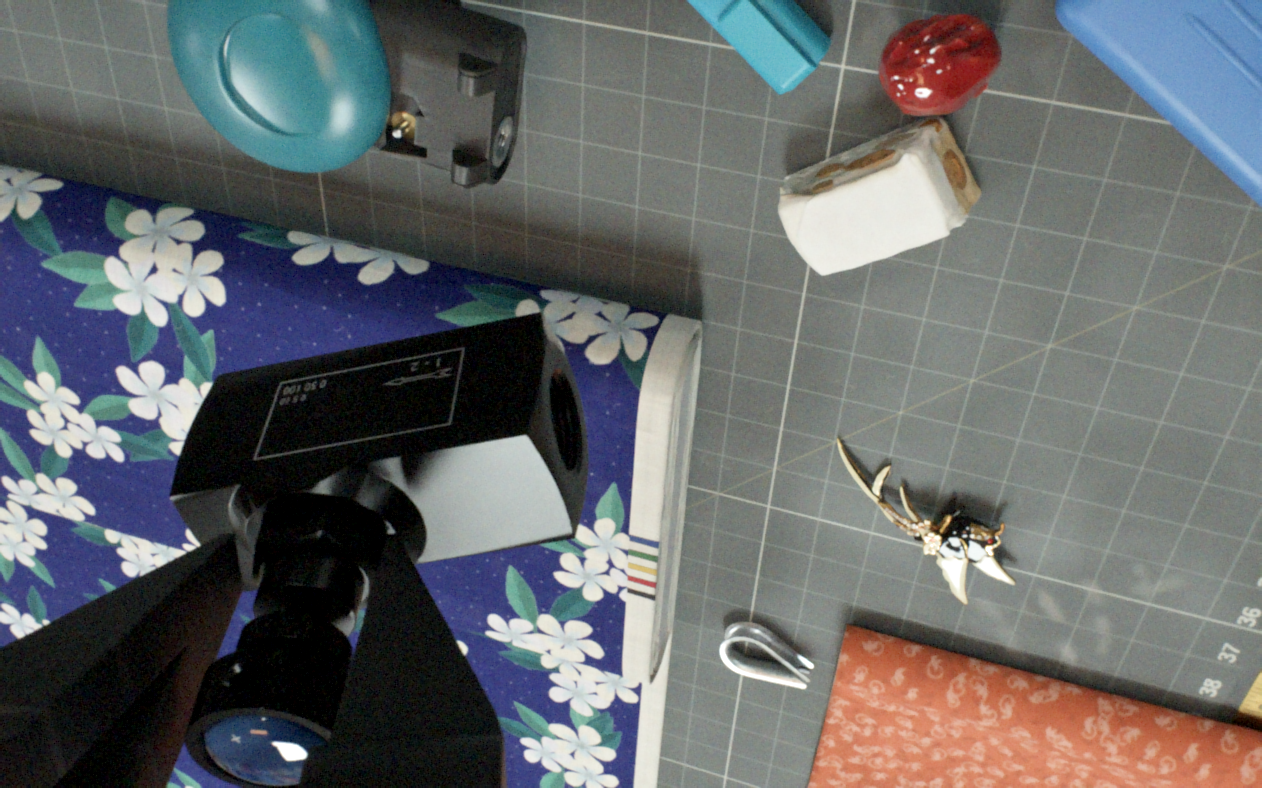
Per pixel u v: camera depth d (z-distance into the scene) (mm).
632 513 556
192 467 196
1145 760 592
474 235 557
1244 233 448
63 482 684
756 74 469
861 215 461
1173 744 587
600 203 525
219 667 167
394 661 149
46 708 139
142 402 616
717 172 499
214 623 181
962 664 609
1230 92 329
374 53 432
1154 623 571
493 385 190
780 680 660
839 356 535
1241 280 459
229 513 195
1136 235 461
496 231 552
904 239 461
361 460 186
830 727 679
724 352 553
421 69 436
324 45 425
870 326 521
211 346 577
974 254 486
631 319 528
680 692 711
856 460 567
